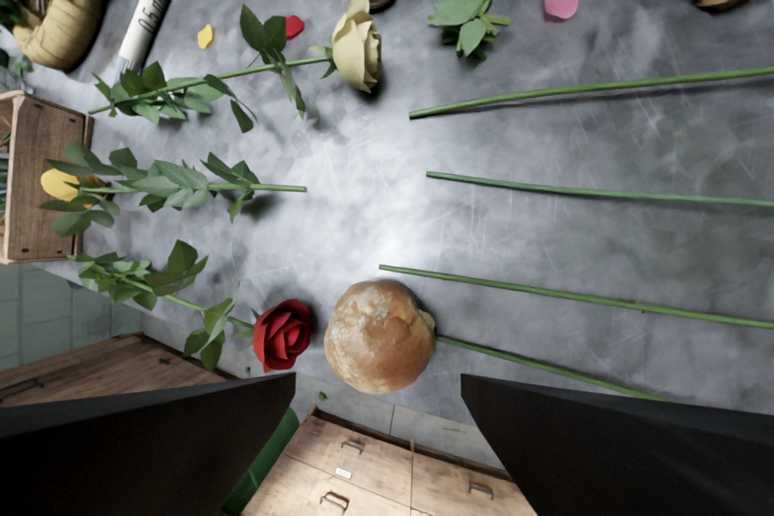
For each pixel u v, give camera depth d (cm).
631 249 14.3
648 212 14.0
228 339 23.6
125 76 19.8
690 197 12.2
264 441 5.4
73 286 116.7
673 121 13.5
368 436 107.8
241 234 22.9
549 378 15.7
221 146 23.7
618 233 14.5
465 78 17.1
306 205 20.8
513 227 16.3
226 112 23.6
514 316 16.3
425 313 15.2
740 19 12.3
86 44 31.1
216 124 24.0
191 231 25.0
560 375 15.5
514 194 16.3
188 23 25.5
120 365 119.2
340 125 19.9
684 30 13.1
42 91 36.6
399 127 18.5
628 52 14.1
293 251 21.2
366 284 15.6
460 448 101.3
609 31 14.3
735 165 12.6
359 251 19.5
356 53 14.4
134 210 28.1
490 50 16.5
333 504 69.7
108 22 30.6
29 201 26.2
